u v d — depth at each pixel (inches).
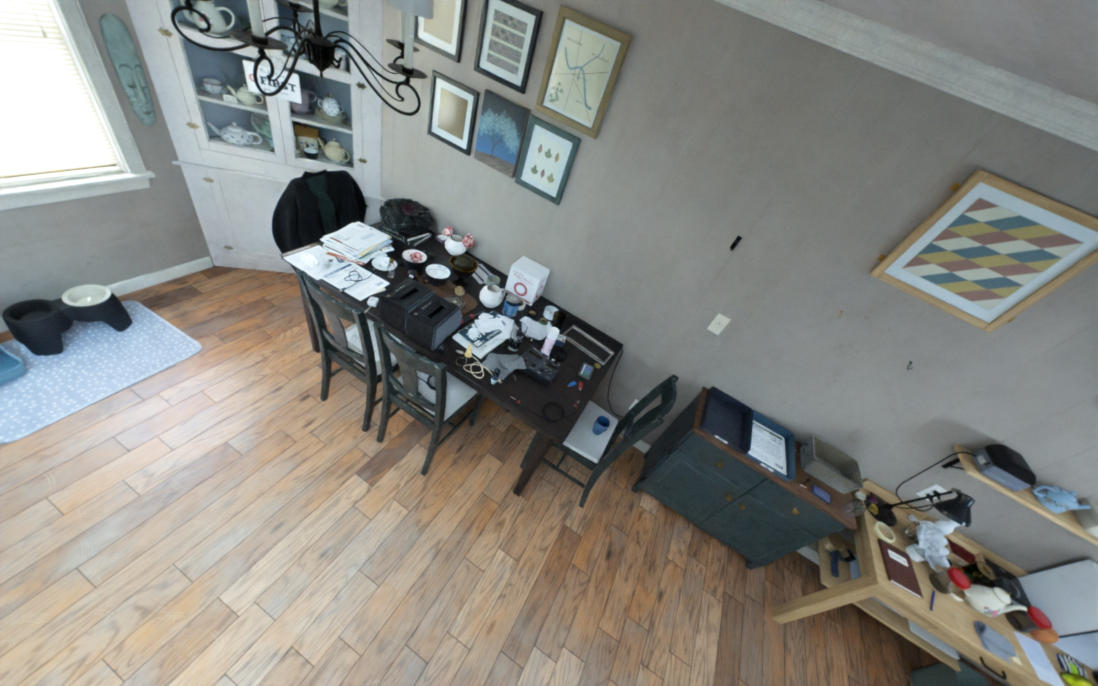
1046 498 65.60
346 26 86.91
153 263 99.01
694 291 80.68
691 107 64.97
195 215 101.44
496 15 71.35
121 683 53.40
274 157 96.21
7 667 51.49
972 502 66.47
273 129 92.01
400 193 105.11
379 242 89.58
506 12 70.27
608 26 63.76
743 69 59.47
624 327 93.22
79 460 69.83
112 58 74.46
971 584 71.06
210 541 67.26
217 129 93.30
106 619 57.18
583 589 80.02
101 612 57.52
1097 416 60.61
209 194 98.83
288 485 77.20
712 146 66.37
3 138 69.26
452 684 63.57
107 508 66.24
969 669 82.00
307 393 92.58
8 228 74.98
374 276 84.38
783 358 79.05
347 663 61.59
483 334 80.95
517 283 92.38
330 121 95.31
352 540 73.81
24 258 78.95
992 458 66.20
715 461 81.47
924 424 72.90
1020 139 50.25
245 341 97.53
